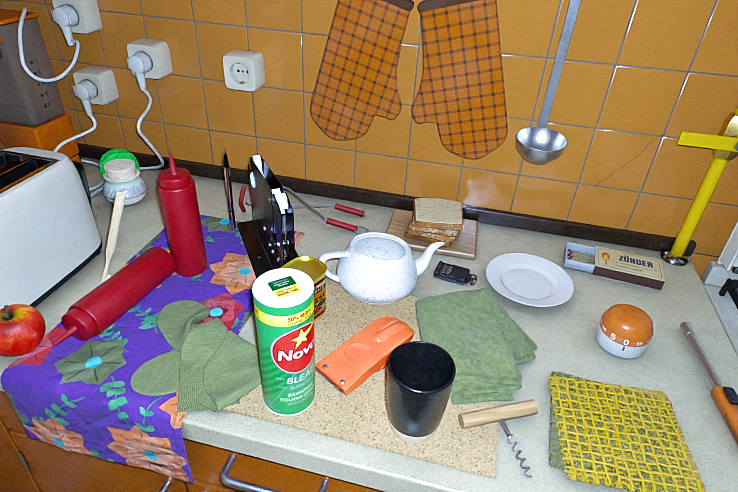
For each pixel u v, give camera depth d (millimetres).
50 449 799
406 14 837
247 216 1022
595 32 823
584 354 747
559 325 796
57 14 962
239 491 737
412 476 578
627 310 740
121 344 723
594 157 928
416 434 589
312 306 566
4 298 720
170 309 784
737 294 875
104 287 738
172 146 1145
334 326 767
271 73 995
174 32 999
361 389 672
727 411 654
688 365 738
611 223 988
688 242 931
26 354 701
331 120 966
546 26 835
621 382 706
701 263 987
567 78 869
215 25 972
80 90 1039
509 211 1028
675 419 646
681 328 791
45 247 769
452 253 931
